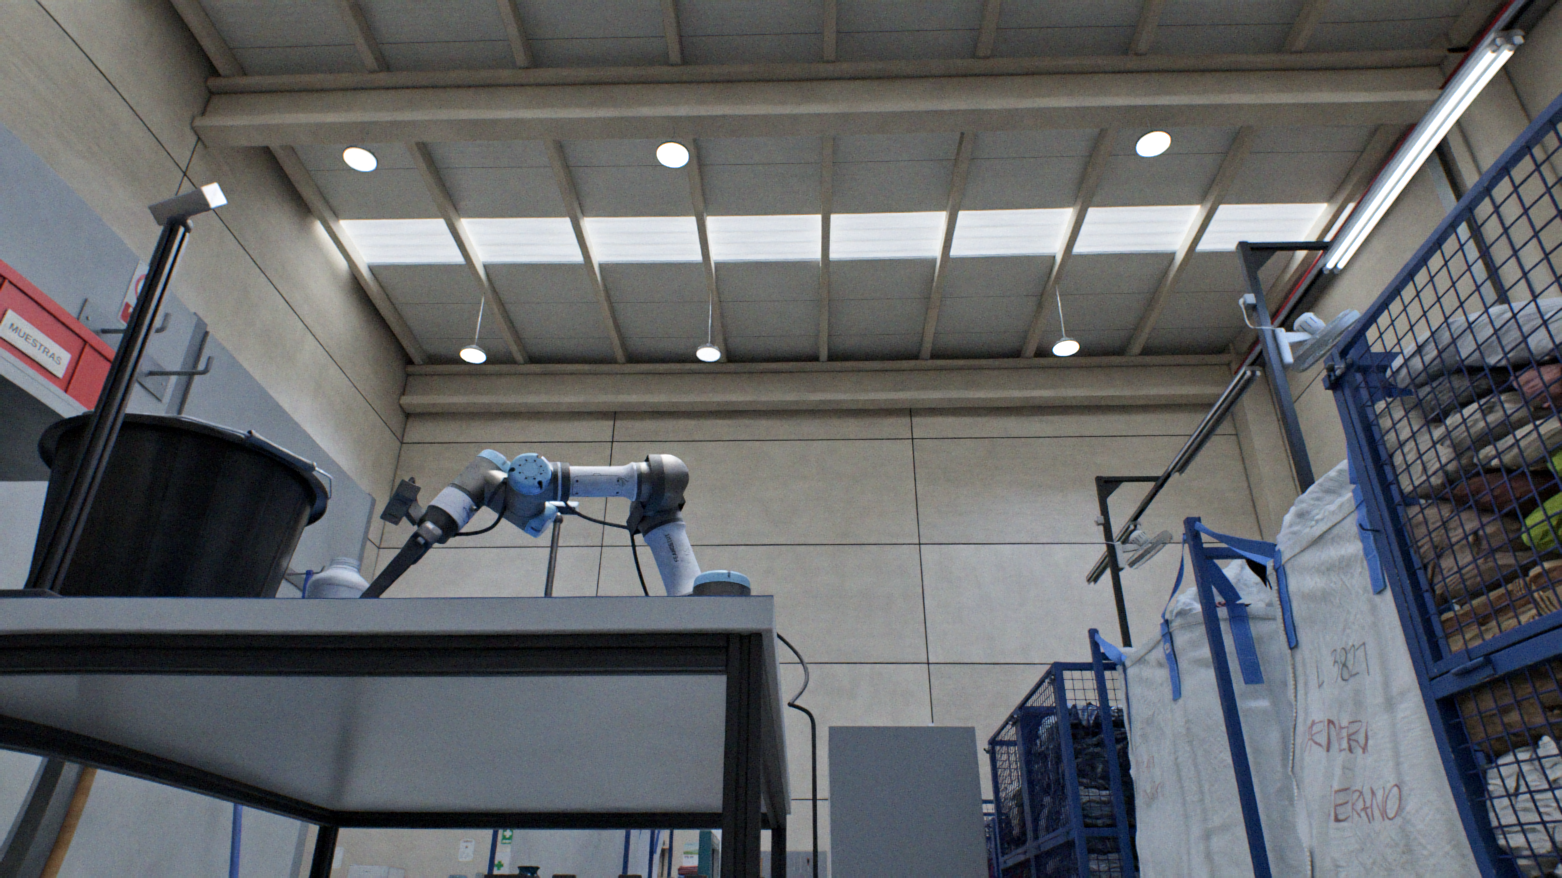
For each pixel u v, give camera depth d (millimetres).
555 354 16958
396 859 13507
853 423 16573
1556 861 1686
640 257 14631
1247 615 3594
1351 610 2545
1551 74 10121
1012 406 16520
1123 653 4684
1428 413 2029
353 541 3403
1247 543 3161
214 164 11438
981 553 15376
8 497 1933
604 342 16604
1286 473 15364
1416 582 1970
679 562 1547
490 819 1986
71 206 2106
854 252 14494
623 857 7538
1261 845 3015
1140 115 10801
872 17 10848
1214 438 16214
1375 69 10973
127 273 2273
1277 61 10912
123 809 2238
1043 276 14948
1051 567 15232
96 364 1630
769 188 13237
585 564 15496
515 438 16635
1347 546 2582
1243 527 15451
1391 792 2282
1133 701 4155
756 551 15507
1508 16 4124
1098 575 10022
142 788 2301
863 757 5341
